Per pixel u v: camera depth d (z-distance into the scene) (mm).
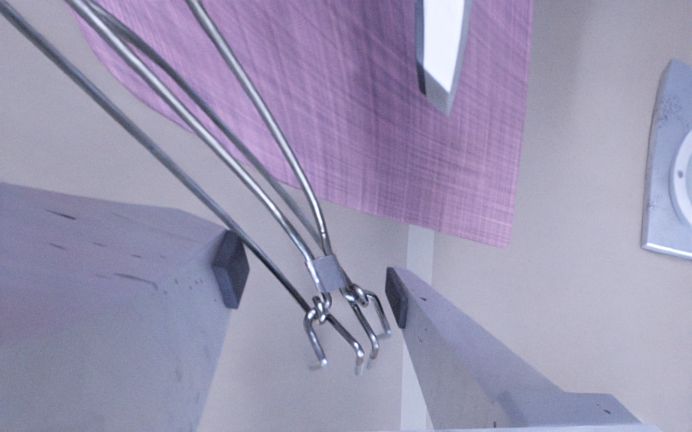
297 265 321
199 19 89
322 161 319
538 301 401
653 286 449
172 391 59
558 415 53
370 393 354
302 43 316
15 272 53
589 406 59
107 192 293
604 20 394
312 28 317
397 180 339
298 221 318
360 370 121
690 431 493
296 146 314
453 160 353
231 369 313
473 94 354
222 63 304
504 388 64
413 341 103
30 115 289
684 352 476
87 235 68
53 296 50
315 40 318
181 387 62
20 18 107
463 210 362
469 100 354
